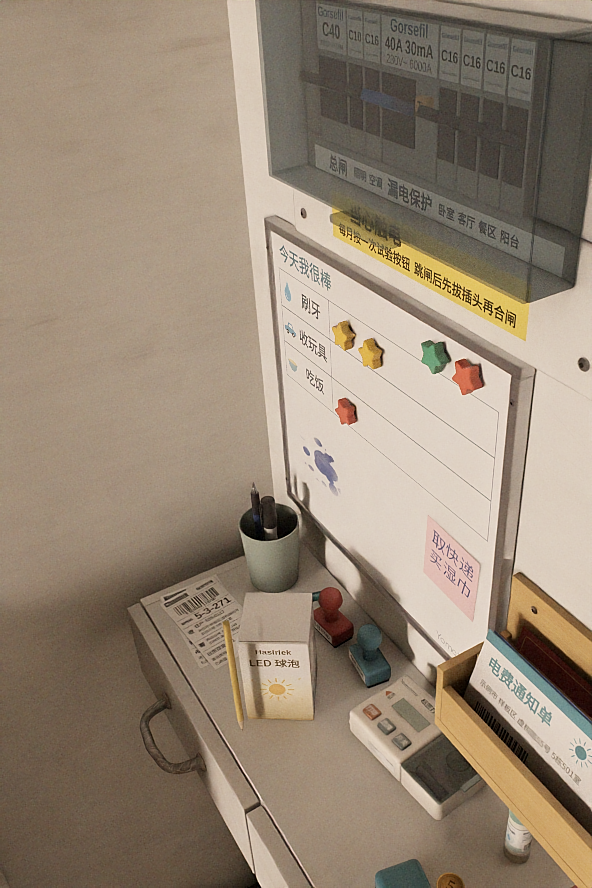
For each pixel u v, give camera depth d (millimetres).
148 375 974
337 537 986
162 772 1321
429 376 705
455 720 712
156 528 1086
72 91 790
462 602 779
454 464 716
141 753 1276
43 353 897
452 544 760
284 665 847
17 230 824
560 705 638
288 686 865
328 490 964
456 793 783
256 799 825
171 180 878
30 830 1234
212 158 889
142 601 1053
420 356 707
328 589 960
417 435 753
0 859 1231
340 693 919
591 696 653
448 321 661
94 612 1100
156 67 817
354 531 939
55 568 1036
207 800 1414
